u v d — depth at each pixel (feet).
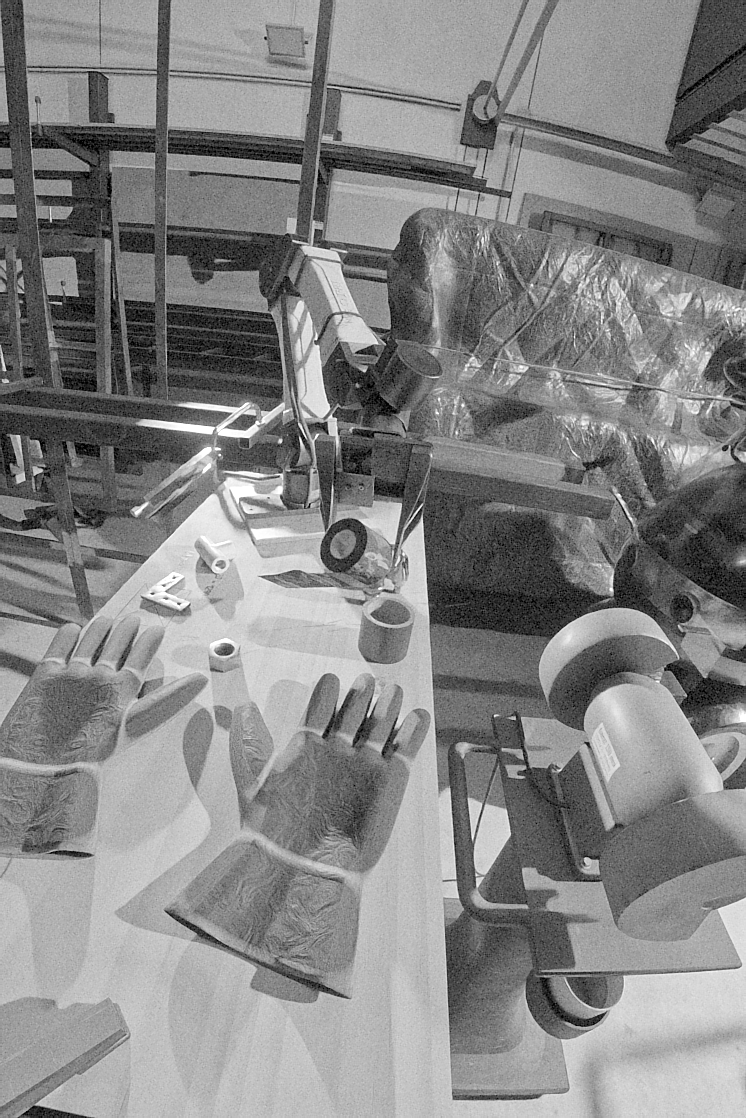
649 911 1.034
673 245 9.863
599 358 5.822
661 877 0.958
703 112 7.481
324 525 1.652
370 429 1.506
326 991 0.736
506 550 6.121
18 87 2.766
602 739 1.484
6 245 4.771
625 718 1.447
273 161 8.933
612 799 1.366
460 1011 2.310
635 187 9.381
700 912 1.051
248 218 9.726
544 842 1.568
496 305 5.566
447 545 6.057
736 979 2.964
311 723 1.246
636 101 8.521
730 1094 2.328
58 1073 0.527
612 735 1.447
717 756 4.053
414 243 5.198
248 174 9.535
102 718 1.135
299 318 2.151
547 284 5.322
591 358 5.834
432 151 9.258
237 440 3.187
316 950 0.773
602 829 1.425
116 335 8.695
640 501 5.709
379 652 1.575
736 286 10.114
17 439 6.875
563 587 6.345
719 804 1.009
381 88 8.600
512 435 5.420
